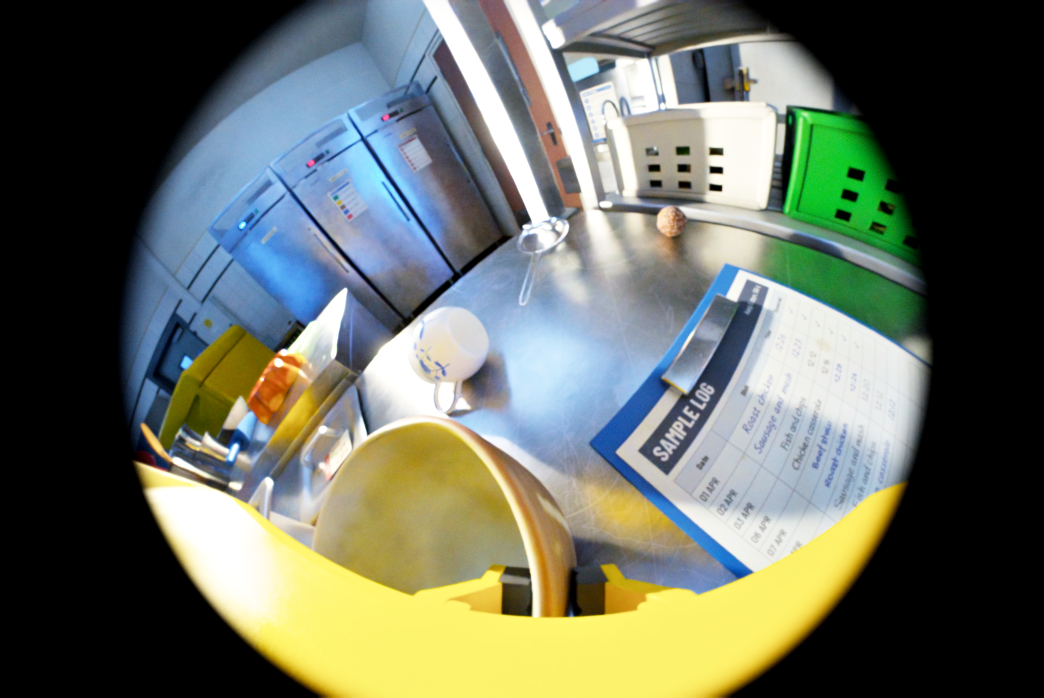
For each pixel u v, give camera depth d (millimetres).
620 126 267
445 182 1786
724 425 101
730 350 124
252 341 1070
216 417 599
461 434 74
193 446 257
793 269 132
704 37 166
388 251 1750
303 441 293
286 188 1006
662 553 79
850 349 71
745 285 146
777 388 94
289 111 973
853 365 66
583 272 251
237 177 940
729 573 56
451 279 2369
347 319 492
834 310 91
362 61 1103
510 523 106
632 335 174
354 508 87
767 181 172
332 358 297
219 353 710
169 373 874
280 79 704
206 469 204
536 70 782
